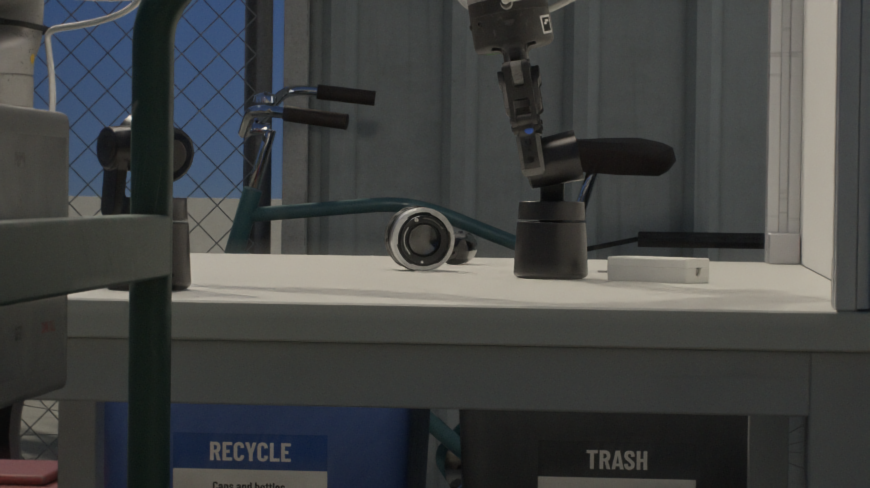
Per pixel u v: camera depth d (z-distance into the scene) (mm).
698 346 1743
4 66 2374
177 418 3190
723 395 1752
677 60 5081
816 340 1736
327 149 5122
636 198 5093
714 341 1742
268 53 5153
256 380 1781
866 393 1744
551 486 3156
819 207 2572
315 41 5139
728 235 4706
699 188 5057
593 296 1930
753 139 5072
